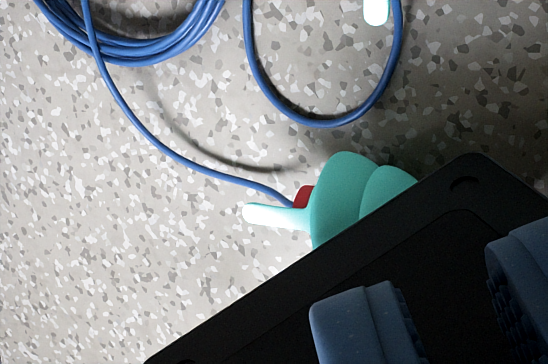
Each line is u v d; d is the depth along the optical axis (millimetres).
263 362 145
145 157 242
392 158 201
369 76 196
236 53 212
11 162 274
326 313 92
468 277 142
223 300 248
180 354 155
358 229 161
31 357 311
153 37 224
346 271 154
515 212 149
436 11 181
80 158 256
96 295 277
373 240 157
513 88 179
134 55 218
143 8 222
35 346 307
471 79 183
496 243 95
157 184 244
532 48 174
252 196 227
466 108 186
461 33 180
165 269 256
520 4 172
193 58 220
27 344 309
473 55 181
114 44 227
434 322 137
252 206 199
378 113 198
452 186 161
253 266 237
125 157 246
